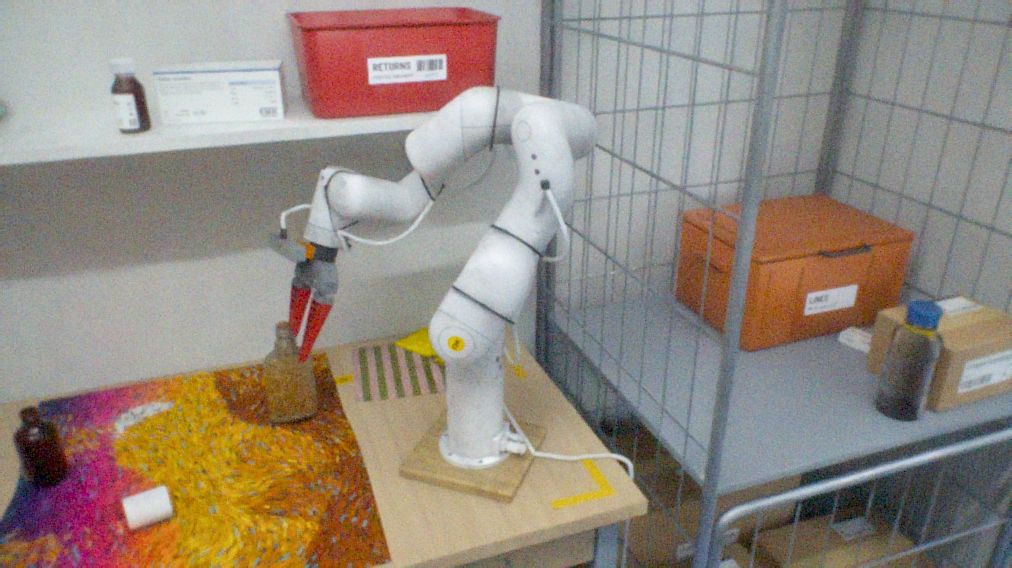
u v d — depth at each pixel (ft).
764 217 5.643
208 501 3.993
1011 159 4.811
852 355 5.221
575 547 4.114
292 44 4.644
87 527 3.822
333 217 4.255
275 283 5.201
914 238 5.873
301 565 3.589
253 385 5.013
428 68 4.191
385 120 4.162
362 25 3.958
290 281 5.232
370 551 3.669
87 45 4.275
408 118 4.202
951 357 4.440
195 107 4.035
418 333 5.630
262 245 5.067
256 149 4.812
